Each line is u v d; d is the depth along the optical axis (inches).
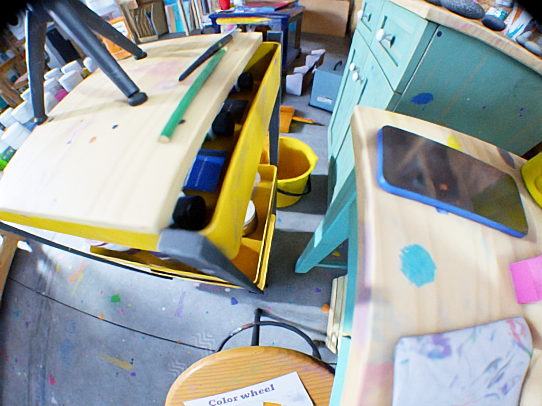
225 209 4.51
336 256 34.86
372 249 4.52
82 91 5.86
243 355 10.63
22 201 3.78
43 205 3.70
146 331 29.86
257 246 19.04
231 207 4.99
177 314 31.13
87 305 30.91
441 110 12.14
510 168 5.73
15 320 28.11
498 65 6.92
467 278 4.17
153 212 3.57
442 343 3.29
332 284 32.92
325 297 32.36
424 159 5.11
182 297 32.23
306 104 50.22
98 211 3.60
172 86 5.27
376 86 15.14
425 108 12.48
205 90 5.06
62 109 5.43
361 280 4.75
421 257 4.40
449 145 5.91
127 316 30.64
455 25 5.70
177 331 30.11
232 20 39.14
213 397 9.59
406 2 6.86
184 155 4.13
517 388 2.73
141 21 71.17
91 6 3.89
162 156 4.08
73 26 2.61
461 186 4.80
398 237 4.59
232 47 6.50
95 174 3.97
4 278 27.72
